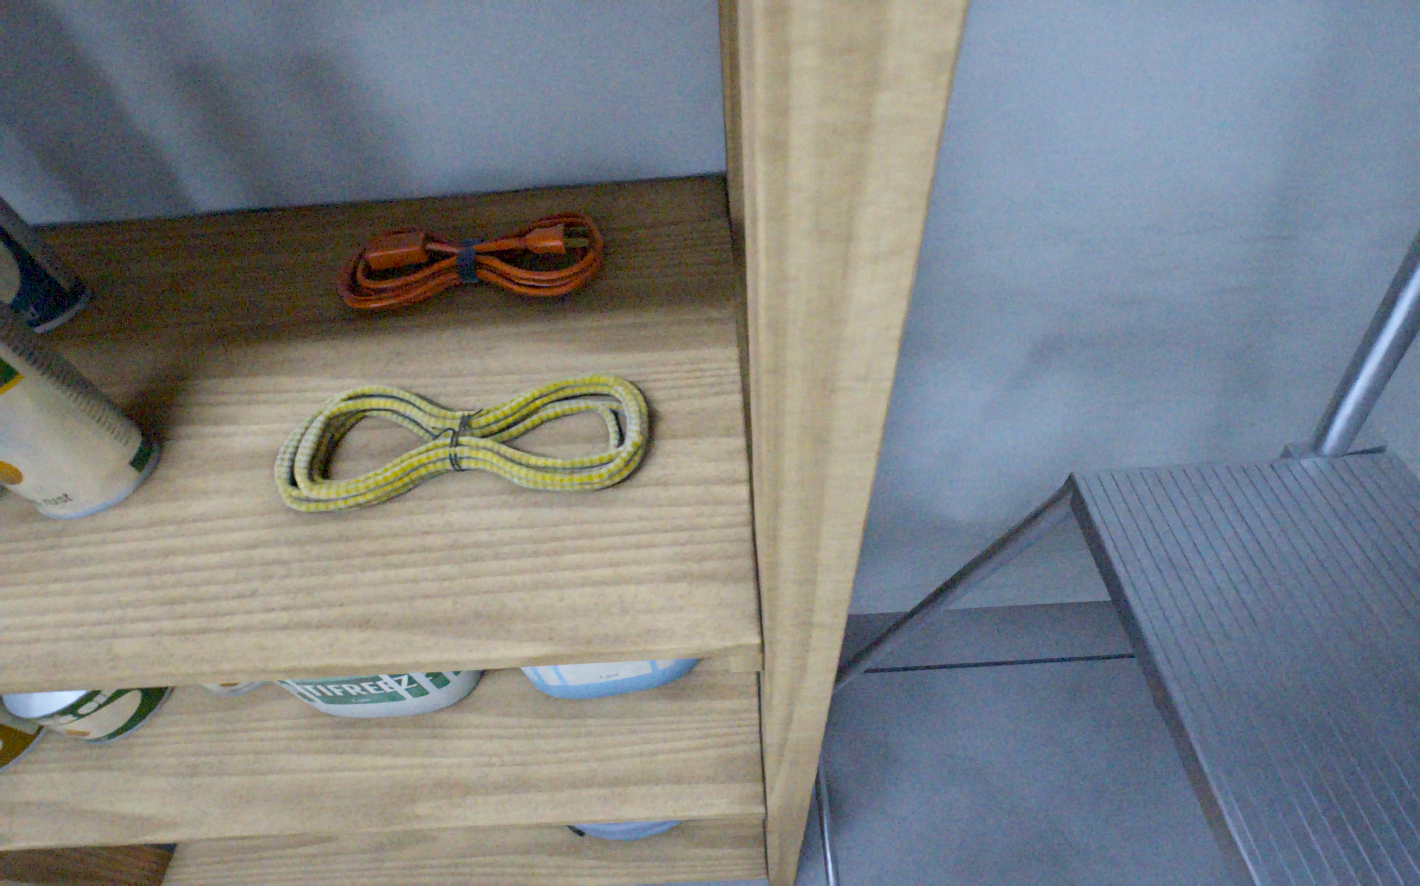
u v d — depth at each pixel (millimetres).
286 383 461
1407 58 544
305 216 594
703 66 534
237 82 533
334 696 642
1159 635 453
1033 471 961
